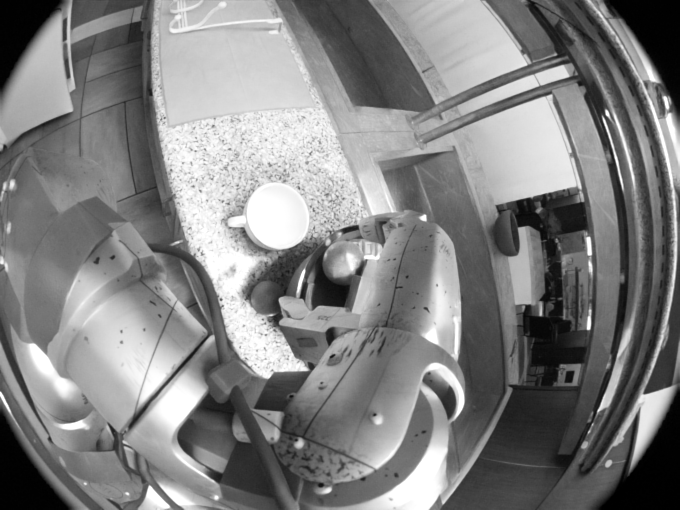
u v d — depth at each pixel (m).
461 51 0.972
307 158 0.485
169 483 0.102
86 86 0.686
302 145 0.482
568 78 0.301
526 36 0.291
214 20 0.371
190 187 0.346
